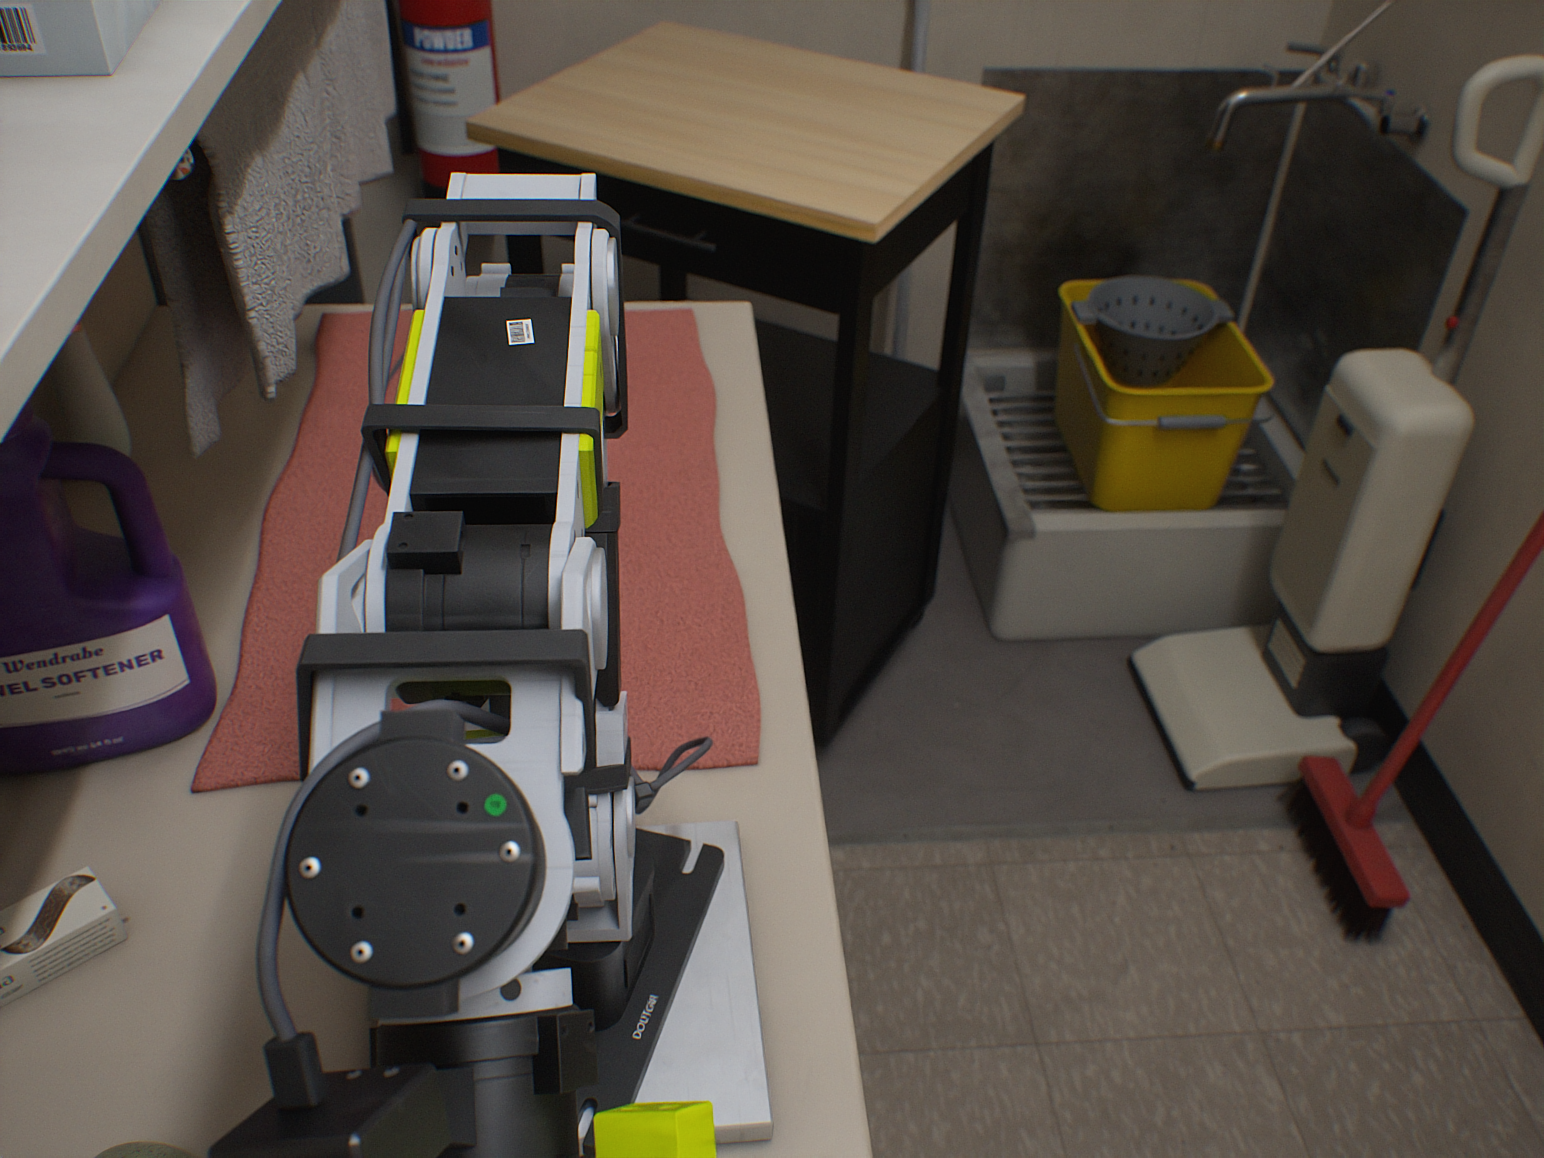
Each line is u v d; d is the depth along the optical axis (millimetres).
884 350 2754
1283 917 2021
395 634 398
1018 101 1890
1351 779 2241
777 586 1120
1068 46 2405
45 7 514
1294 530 2139
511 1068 407
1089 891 2045
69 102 510
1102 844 2116
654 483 1219
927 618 2515
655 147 1721
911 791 2186
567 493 478
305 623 1058
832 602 1972
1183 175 2571
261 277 778
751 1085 757
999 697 2360
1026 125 2485
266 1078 768
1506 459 1938
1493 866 1988
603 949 732
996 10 2356
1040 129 2492
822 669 2058
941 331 2738
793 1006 817
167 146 502
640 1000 784
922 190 1669
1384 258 2240
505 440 498
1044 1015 1878
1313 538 2081
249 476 1211
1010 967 1936
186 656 934
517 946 387
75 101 511
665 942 816
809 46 2367
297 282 888
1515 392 1914
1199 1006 1898
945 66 2409
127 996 805
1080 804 2178
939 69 2411
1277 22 2410
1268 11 2397
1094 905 2025
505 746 400
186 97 524
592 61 1956
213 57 558
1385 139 2228
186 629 928
